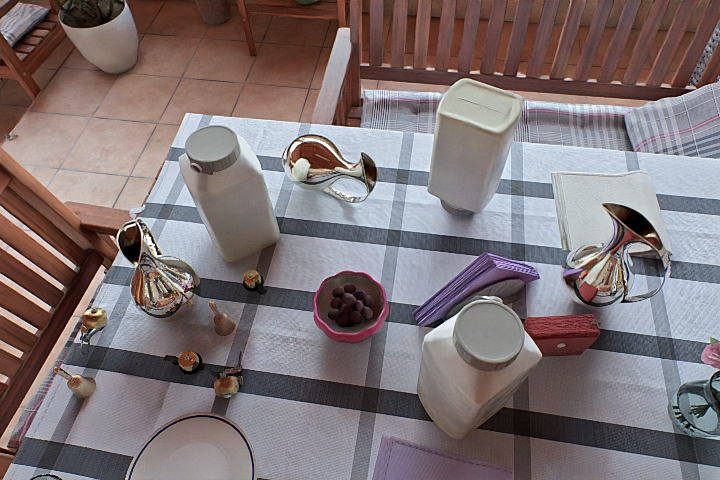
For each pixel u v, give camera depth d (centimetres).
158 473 77.2
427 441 79.1
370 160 93.0
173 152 115.2
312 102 238.4
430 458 77.4
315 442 79.5
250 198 86.8
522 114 162.8
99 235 129.7
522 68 247.3
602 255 81.0
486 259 81.9
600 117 160.6
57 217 118.6
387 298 93.1
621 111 161.9
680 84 154.6
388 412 81.7
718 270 94.3
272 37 267.2
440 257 97.6
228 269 97.5
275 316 91.7
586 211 102.2
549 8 145.6
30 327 178.3
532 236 99.7
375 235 100.9
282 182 109.3
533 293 92.8
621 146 153.0
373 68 165.8
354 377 85.1
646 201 101.0
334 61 154.5
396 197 106.1
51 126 234.4
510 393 72.6
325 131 117.3
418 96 169.5
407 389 83.7
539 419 80.5
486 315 63.0
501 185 107.0
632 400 81.7
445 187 95.6
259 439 80.0
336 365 86.3
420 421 80.8
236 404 83.2
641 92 157.5
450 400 68.2
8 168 105.9
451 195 96.4
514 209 103.4
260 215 91.5
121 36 236.8
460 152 86.8
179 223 104.0
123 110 239.1
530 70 158.7
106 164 220.2
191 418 80.8
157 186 109.7
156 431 79.7
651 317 89.5
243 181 83.1
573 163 109.6
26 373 112.9
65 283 122.0
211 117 121.1
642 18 257.0
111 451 79.8
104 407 83.6
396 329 89.6
